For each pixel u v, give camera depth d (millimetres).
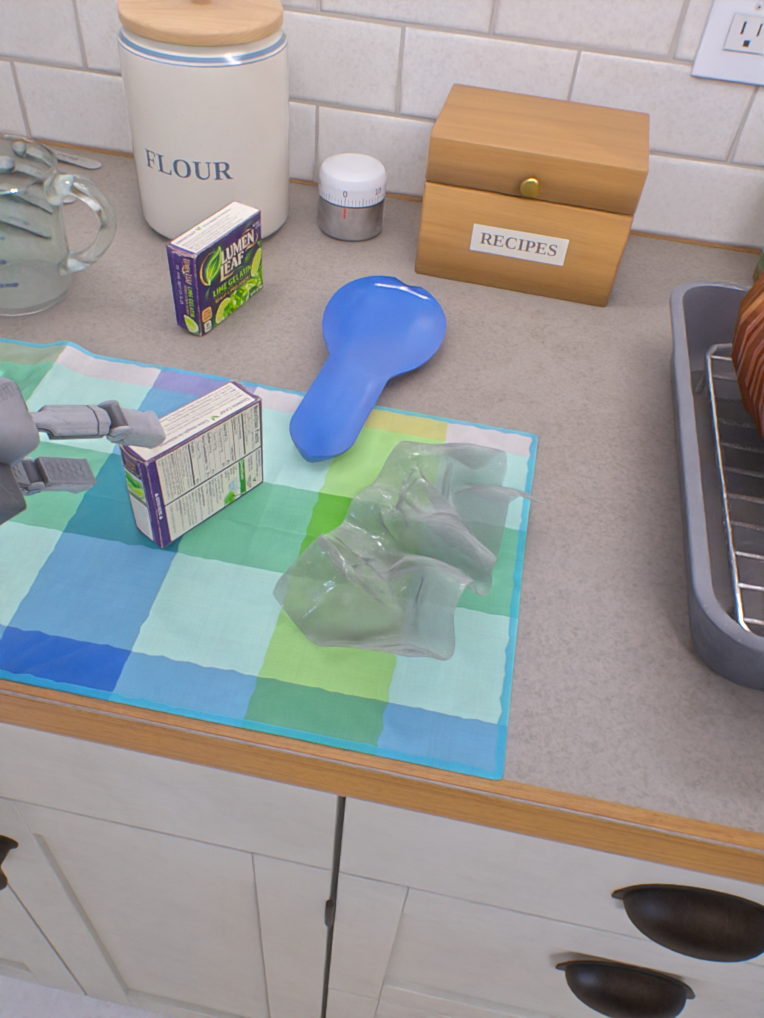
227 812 555
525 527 554
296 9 750
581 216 686
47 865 710
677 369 576
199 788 536
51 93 846
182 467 491
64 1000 1141
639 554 545
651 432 629
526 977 707
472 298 736
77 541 521
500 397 646
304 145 835
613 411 643
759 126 745
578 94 754
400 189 849
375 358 654
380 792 448
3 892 795
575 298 739
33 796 602
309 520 545
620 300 750
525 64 745
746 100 732
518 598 513
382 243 790
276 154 727
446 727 451
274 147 721
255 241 683
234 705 452
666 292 764
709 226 816
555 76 747
